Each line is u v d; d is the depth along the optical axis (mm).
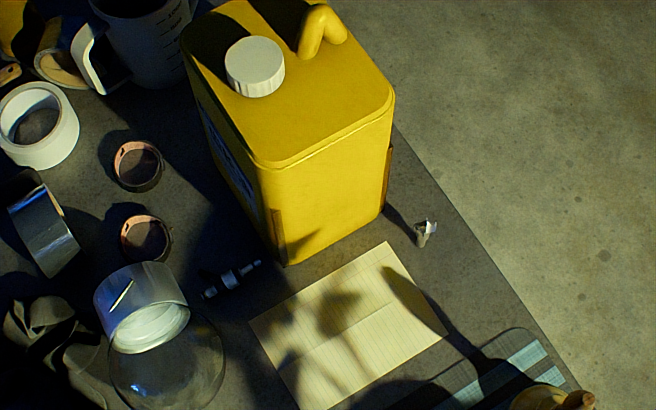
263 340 837
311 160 663
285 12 706
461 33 2015
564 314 1712
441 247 877
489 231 1795
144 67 910
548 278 1747
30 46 974
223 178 914
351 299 854
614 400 1631
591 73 1965
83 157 928
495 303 850
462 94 1941
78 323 837
